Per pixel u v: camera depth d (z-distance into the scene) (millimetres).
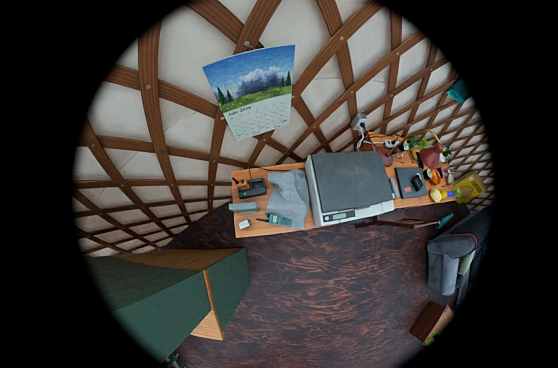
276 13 204
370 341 1112
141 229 858
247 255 1433
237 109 481
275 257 1434
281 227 713
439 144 451
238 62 302
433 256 1225
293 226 712
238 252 1182
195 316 393
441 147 443
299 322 1245
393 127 959
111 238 590
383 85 538
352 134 996
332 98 627
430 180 840
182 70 269
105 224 485
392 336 1094
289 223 688
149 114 298
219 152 692
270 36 277
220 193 1283
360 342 1122
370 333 1153
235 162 878
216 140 599
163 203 804
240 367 1008
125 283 253
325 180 615
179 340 247
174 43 180
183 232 1466
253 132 654
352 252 1446
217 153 691
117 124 253
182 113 412
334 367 1008
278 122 650
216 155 702
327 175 621
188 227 1483
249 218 721
